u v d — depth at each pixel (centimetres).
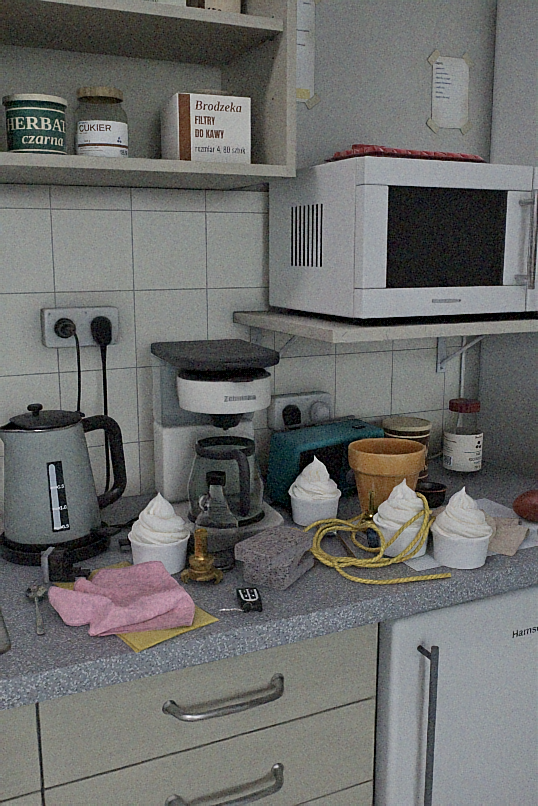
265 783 112.5
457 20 171.0
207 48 135.0
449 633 121.0
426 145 173.1
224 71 147.0
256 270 160.0
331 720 115.6
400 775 121.8
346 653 114.7
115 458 133.5
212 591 112.8
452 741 125.4
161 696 102.7
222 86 148.5
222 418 127.5
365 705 117.9
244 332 161.3
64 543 122.5
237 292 159.1
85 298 146.2
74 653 95.3
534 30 165.1
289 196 145.3
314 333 128.4
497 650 126.1
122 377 151.9
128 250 148.1
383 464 137.6
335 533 131.0
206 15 118.8
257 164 125.2
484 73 176.4
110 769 101.4
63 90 137.2
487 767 130.0
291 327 135.8
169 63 144.2
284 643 104.9
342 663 114.7
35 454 120.2
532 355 173.8
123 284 148.8
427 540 132.2
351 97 163.3
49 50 135.1
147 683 101.5
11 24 120.0
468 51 173.6
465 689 124.6
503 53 174.0
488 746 129.2
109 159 115.2
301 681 112.0
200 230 153.5
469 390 190.3
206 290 156.1
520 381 177.9
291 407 162.6
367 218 123.1
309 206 138.7
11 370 142.7
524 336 175.5
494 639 125.4
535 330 140.9
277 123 129.0
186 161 120.2
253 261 159.4
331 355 171.1
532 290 140.2
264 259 160.4
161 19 117.9
